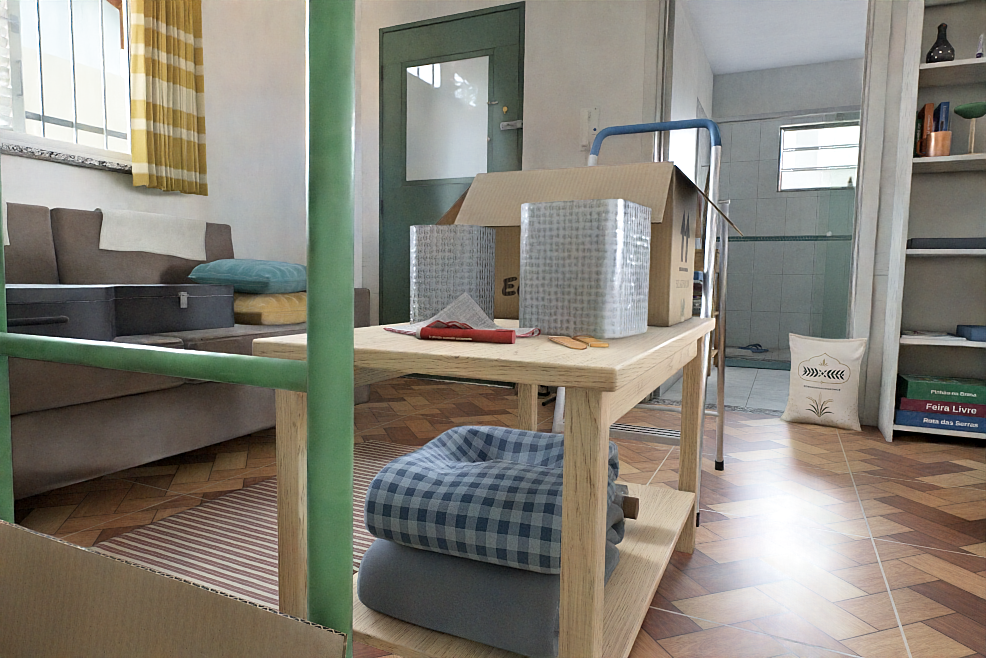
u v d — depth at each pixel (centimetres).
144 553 138.5
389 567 87.0
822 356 271.3
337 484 33.1
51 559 42.0
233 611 34.7
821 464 216.1
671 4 314.8
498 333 80.9
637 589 97.6
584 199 111.6
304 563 84.5
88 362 41.9
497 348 75.6
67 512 162.6
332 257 32.1
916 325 265.5
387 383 363.3
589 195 111.8
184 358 37.7
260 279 220.3
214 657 35.0
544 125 332.1
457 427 111.7
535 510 78.5
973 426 236.9
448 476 87.3
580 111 320.8
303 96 337.1
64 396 151.4
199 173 263.2
